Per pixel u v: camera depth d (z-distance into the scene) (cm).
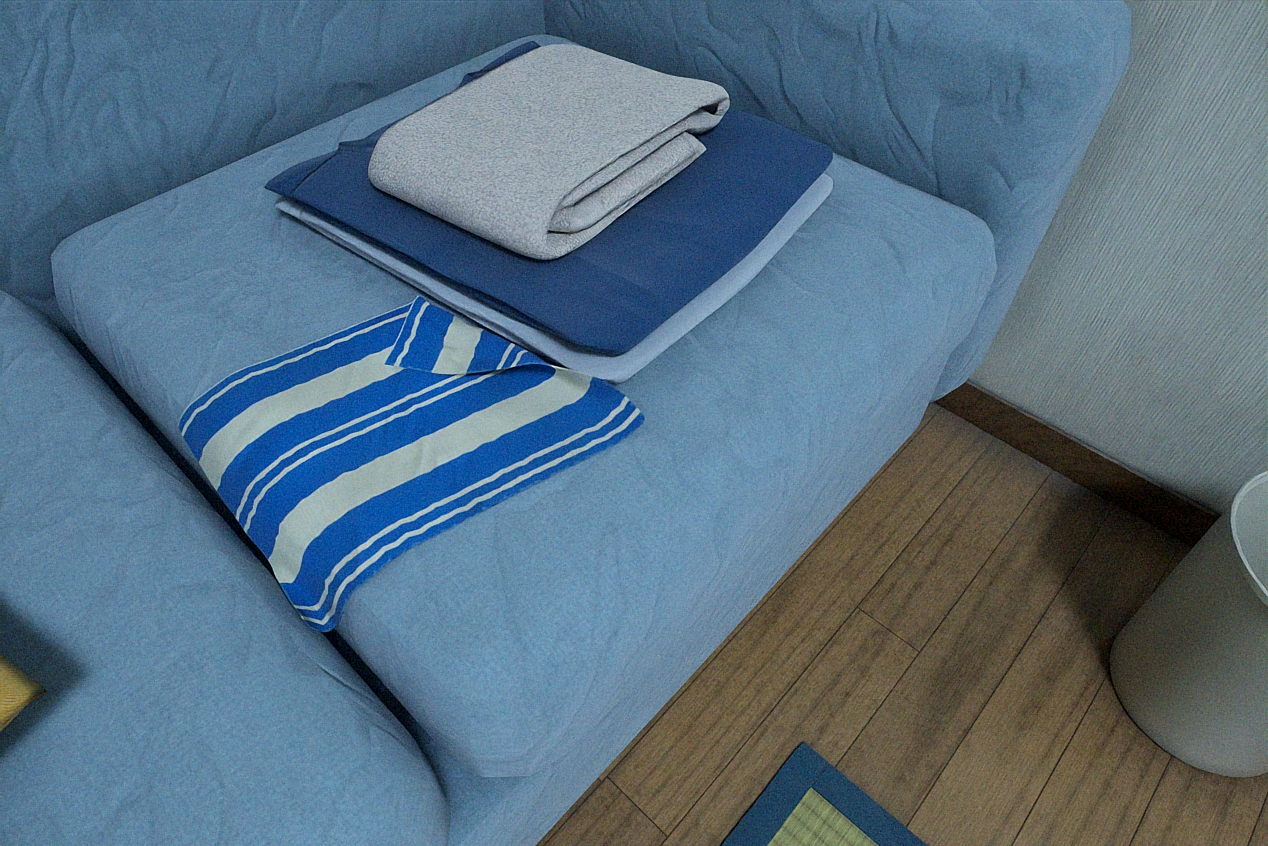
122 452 48.0
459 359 50.8
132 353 54.1
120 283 57.3
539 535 42.8
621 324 47.6
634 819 71.0
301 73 72.3
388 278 57.1
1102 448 90.6
